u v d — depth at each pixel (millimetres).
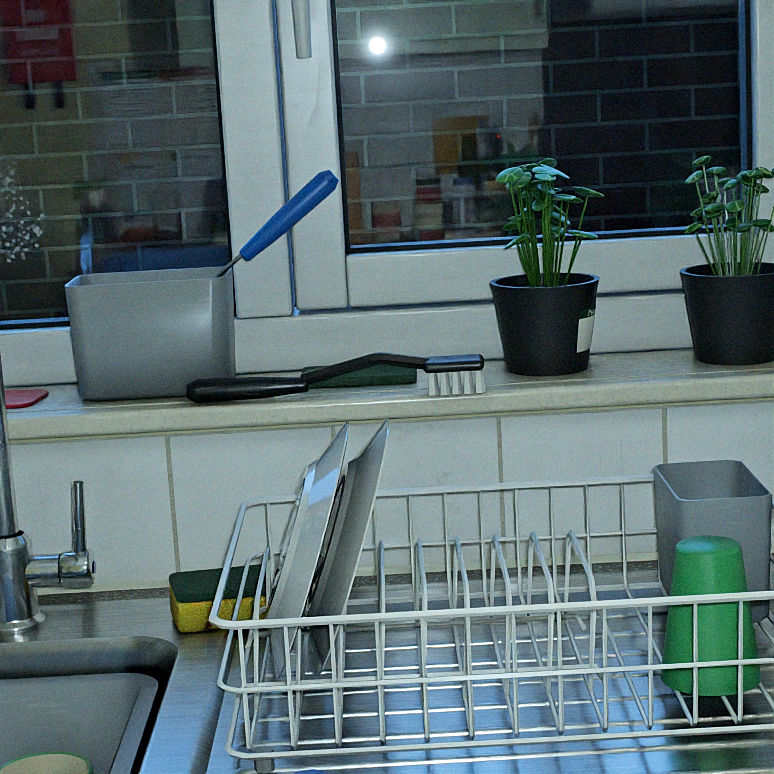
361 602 1399
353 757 1137
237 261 1537
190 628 1385
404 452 1507
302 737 1169
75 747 1369
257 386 1477
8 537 1441
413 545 1392
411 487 1513
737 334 1515
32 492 1510
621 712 1188
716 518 1265
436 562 1528
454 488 1383
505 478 1513
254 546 1523
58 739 1368
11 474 1406
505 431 1504
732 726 1098
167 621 1421
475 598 1436
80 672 1391
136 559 1524
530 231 1541
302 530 1164
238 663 1329
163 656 1373
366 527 1135
